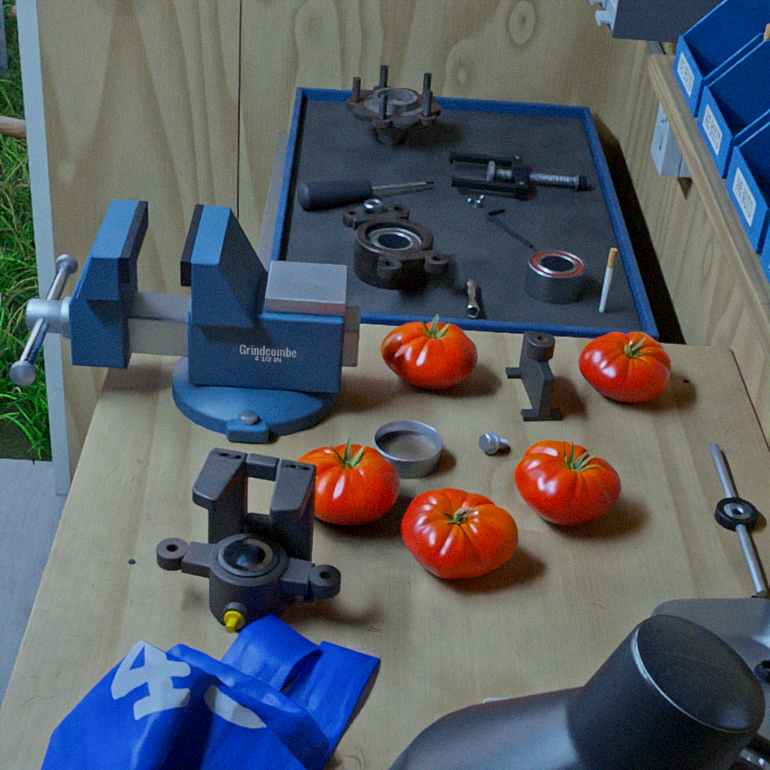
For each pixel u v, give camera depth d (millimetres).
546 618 1123
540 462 1212
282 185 1843
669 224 1830
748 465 1320
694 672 455
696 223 1689
